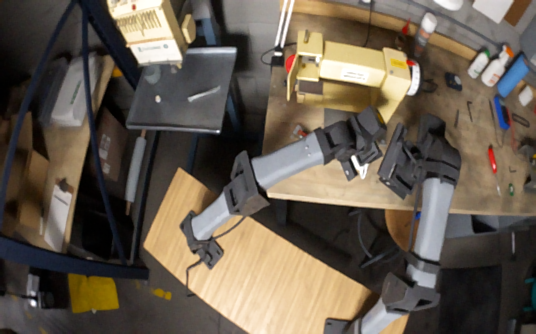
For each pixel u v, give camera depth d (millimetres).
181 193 876
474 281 1522
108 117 1567
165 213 853
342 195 813
